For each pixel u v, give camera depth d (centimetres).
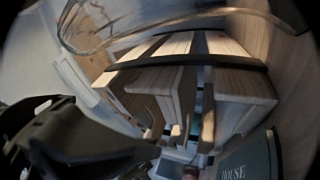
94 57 45.5
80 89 89.1
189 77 13.6
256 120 6.2
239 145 10.3
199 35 30.5
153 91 8.5
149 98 21.3
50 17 28.8
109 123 173.3
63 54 59.2
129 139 5.4
